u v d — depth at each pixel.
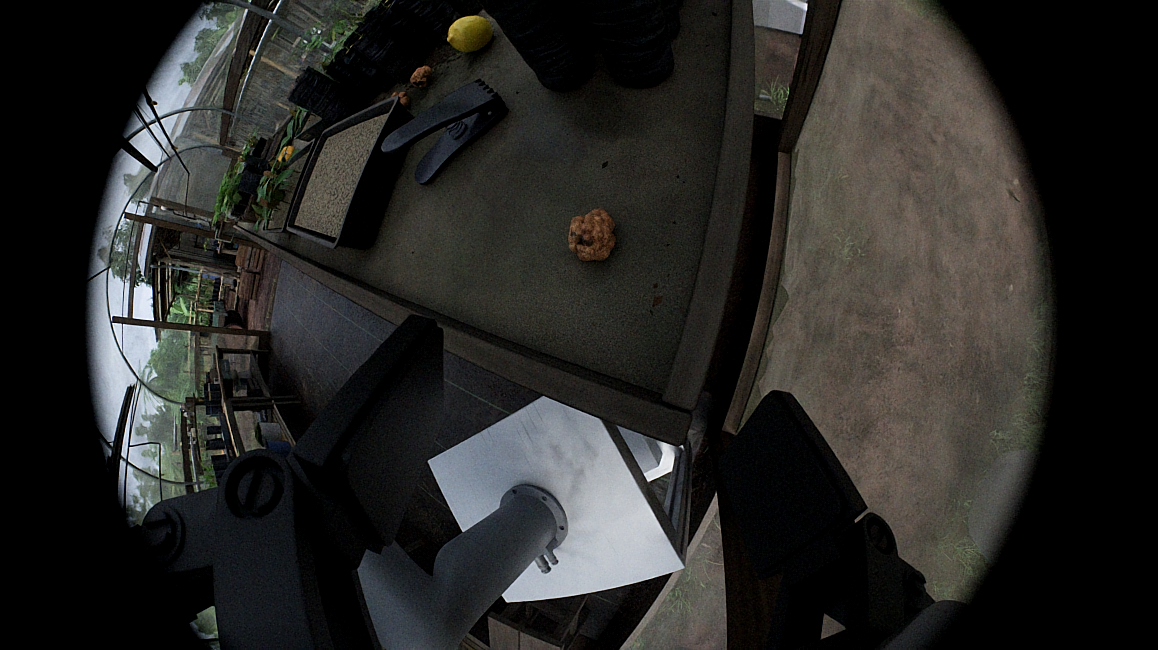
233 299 4.367
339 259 0.437
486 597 0.237
